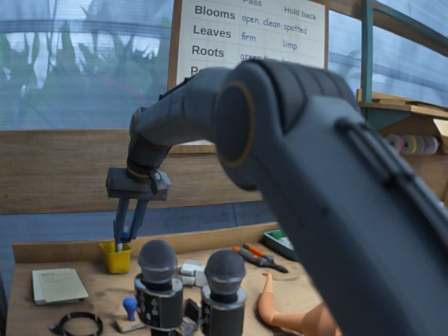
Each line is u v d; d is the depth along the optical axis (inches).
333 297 6.99
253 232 45.42
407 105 42.05
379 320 5.75
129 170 27.08
